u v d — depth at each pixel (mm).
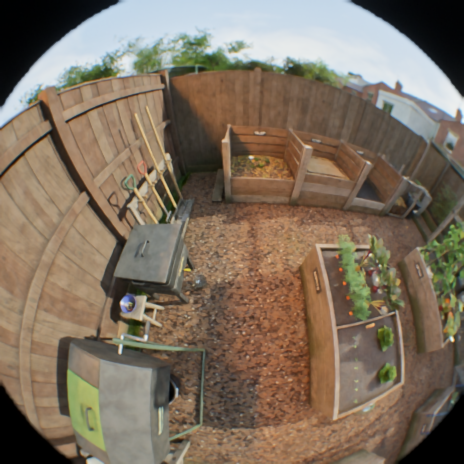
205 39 4301
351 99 1324
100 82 478
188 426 755
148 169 1638
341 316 966
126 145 1140
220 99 1681
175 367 1101
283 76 1300
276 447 596
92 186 784
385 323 867
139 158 1403
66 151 480
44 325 392
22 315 248
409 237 1905
